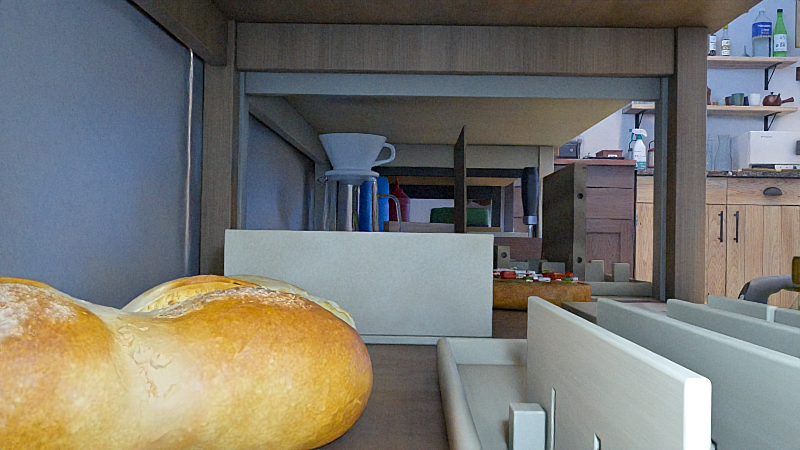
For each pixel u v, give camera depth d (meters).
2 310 0.217
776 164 4.436
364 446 0.269
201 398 0.235
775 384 0.139
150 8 0.709
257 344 0.245
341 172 1.331
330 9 0.899
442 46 0.954
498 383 0.364
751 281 1.260
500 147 2.000
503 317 0.723
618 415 0.152
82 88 0.672
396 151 2.005
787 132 4.414
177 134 0.940
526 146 1.999
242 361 0.241
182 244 0.968
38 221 0.598
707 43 0.941
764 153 4.414
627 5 0.864
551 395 0.227
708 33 0.973
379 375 0.408
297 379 0.248
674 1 0.846
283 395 0.246
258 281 0.425
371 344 0.525
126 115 0.775
